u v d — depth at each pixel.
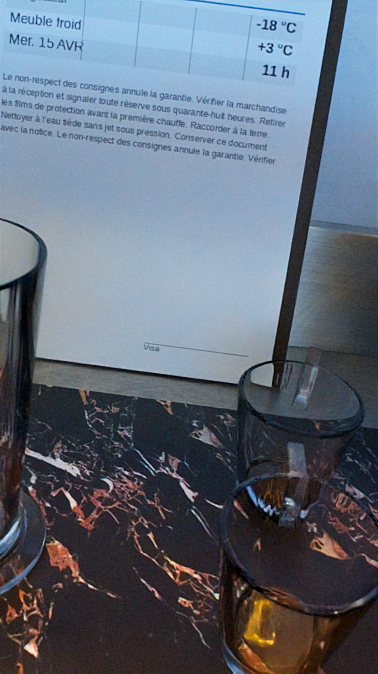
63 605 0.239
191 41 0.341
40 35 0.344
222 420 0.358
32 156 0.362
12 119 0.357
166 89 0.349
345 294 0.423
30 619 0.232
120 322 0.387
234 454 0.332
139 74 0.347
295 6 0.334
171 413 0.358
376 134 0.391
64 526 0.274
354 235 0.400
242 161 0.357
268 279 0.375
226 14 0.336
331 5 0.333
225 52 0.342
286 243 0.369
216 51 0.342
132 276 0.379
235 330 0.385
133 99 0.351
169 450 0.329
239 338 0.386
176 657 0.225
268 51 0.340
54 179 0.365
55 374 0.385
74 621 0.233
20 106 0.355
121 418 0.349
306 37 0.338
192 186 0.363
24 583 0.245
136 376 0.393
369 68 0.370
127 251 0.375
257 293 0.378
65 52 0.346
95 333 0.390
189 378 0.398
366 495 0.314
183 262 0.375
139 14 0.338
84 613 0.237
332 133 0.393
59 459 0.313
